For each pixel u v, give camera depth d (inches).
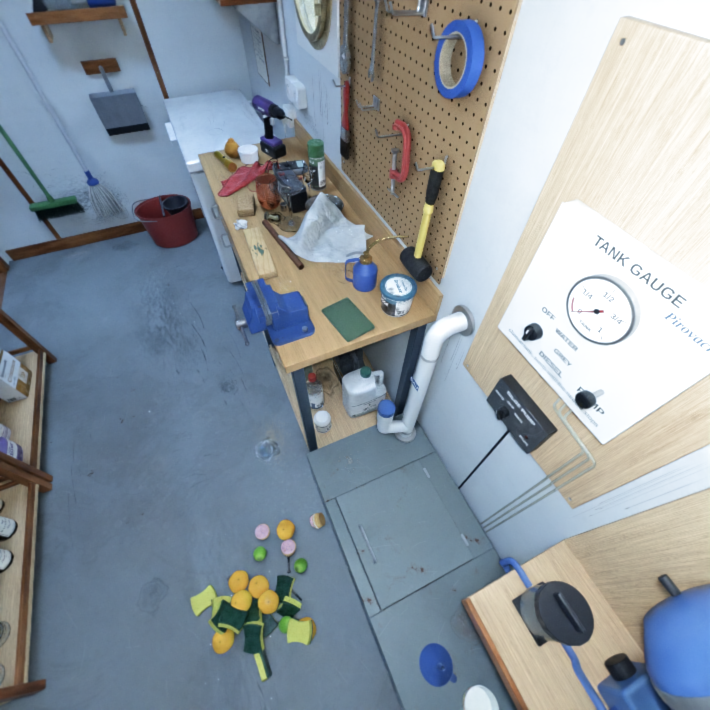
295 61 60.20
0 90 76.63
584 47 20.01
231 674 50.91
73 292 94.56
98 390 77.46
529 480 38.23
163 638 53.14
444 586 47.48
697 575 23.49
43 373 75.35
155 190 103.47
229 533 61.49
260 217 55.35
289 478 67.07
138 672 50.90
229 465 68.34
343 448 58.38
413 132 35.38
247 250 50.68
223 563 58.88
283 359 39.79
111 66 80.34
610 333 21.53
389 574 47.86
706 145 16.18
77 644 52.60
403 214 42.34
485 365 37.48
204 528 61.89
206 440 71.19
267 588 55.37
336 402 68.60
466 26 24.01
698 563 23.16
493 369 36.43
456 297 39.53
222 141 74.90
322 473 55.97
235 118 81.53
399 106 36.09
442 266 38.42
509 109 25.68
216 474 67.31
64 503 63.94
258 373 80.58
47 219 97.73
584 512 32.16
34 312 90.27
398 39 32.86
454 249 37.01
